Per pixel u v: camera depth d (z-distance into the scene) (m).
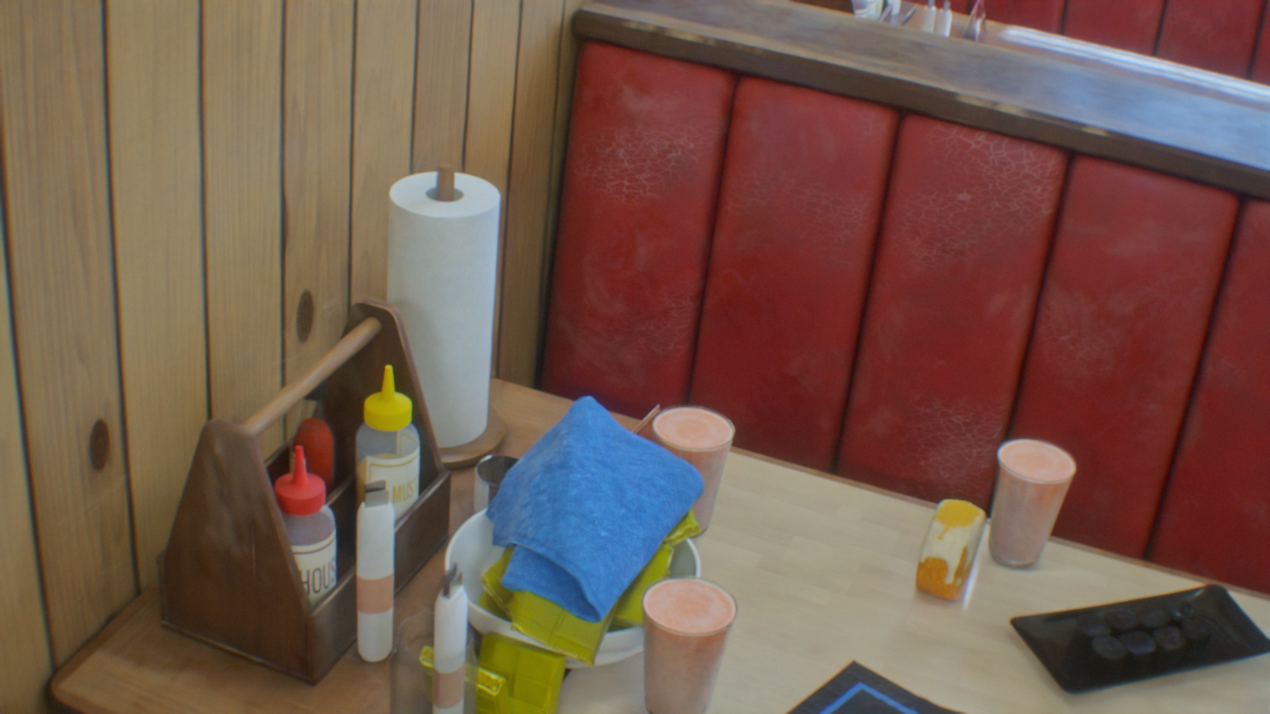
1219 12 3.773
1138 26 3.855
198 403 1.669
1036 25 3.943
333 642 1.560
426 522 1.703
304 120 1.726
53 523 1.473
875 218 2.271
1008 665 1.661
